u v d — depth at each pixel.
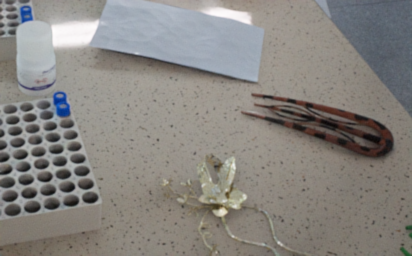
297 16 0.792
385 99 0.680
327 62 0.726
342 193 0.585
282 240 0.547
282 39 0.757
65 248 0.541
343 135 0.632
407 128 0.648
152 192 0.586
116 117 0.659
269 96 0.676
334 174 0.602
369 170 0.606
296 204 0.576
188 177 0.599
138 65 0.721
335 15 2.465
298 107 0.670
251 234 0.552
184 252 0.538
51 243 0.545
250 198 0.581
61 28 0.772
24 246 0.542
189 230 0.555
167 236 0.550
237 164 0.611
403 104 2.093
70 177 0.560
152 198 0.581
